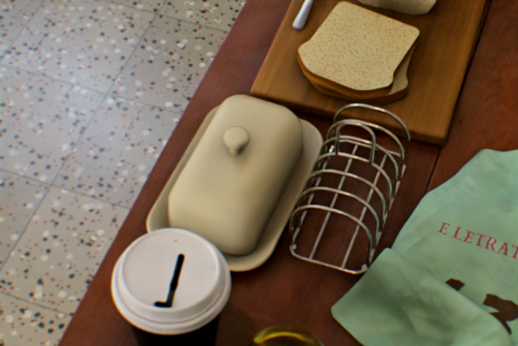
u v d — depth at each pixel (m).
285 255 1.062
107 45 2.426
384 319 1.016
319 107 1.167
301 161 1.127
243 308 1.020
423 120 1.165
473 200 1.084
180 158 1.127
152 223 1.053
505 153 1.128
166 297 0.876
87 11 2.490
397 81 1.179
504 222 1.059
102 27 2.461
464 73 1.219
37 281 2.024
